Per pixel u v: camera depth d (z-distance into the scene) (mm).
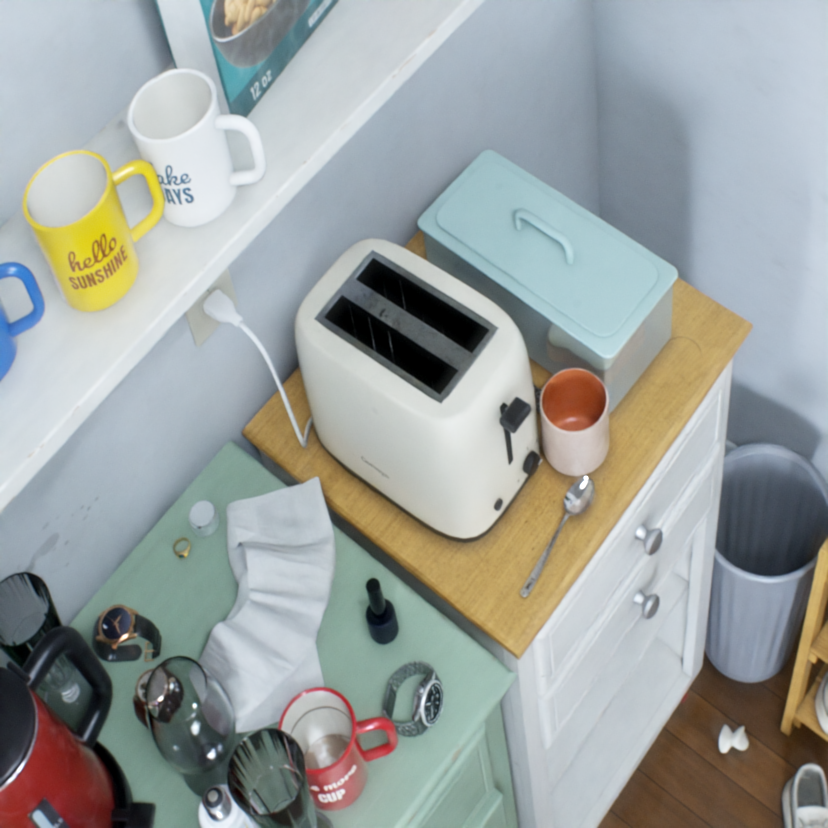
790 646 2244
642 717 2173
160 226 1167
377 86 1226
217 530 1536
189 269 1134
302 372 1485
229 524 1526
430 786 1336
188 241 1152
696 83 1866
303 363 1459
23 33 1129
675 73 1885
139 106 1124
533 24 1809
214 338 1533
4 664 1459
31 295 1069
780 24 1681
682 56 1852
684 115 1926
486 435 1375
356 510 1526
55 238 1052
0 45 1114
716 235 2041
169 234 1160
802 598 2084
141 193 1194
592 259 1535
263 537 1516
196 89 1138
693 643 2118
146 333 1104
